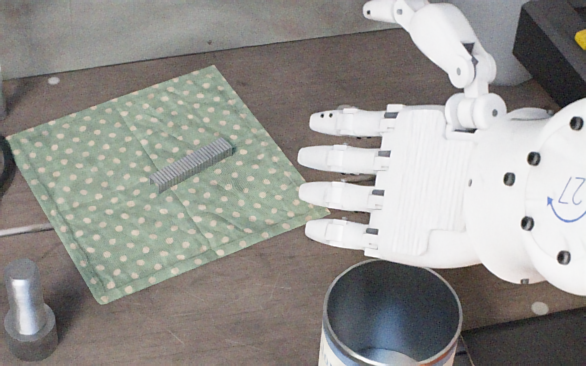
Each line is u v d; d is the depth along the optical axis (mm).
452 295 709
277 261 829
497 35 903
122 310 800
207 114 913
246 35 953
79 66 938
